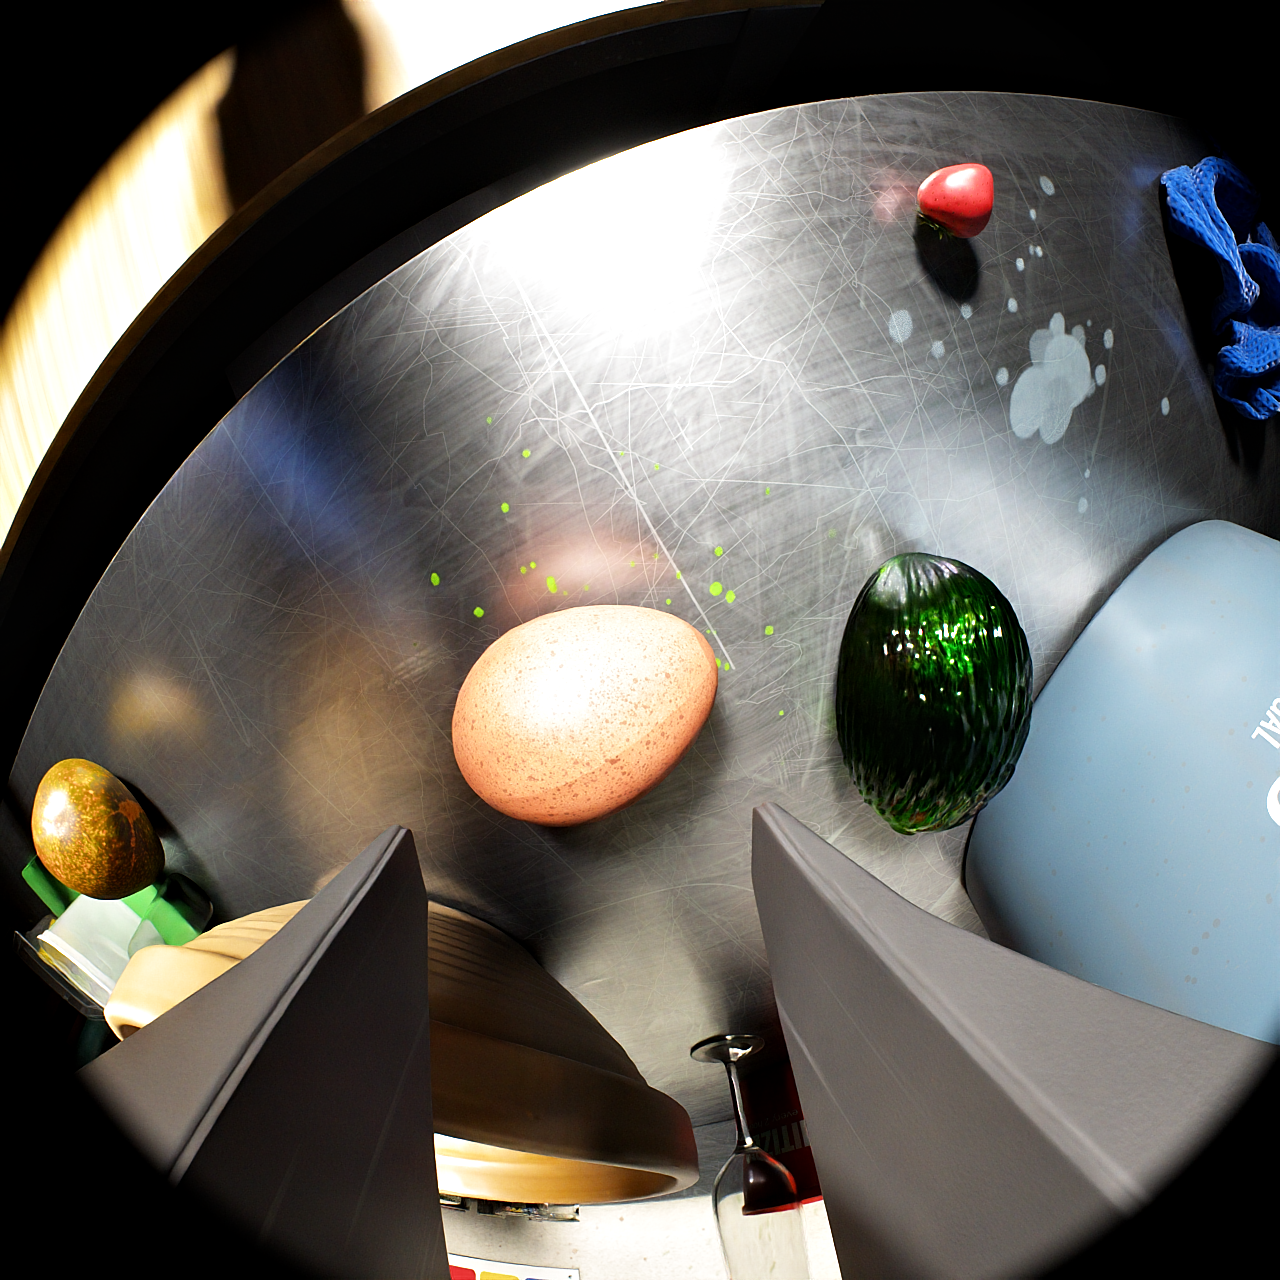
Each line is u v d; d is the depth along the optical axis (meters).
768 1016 0.311
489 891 0.224
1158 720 0.139
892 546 0.170
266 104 0.089
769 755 0.202
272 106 0.091
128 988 0.082
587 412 0.143
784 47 0.143
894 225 0.122
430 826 0.203
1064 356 0.142
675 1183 0.154
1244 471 0.167
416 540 0.153
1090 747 0.166
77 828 0.125
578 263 0.124
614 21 0.103
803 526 0.164
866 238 0.125
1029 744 0.200
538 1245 0.349
